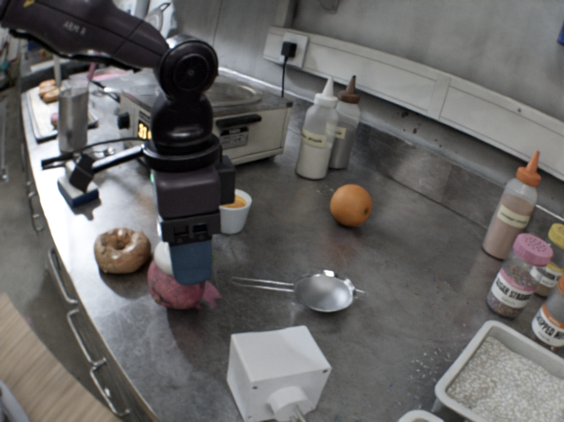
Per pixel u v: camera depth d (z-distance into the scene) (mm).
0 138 2299
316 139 775
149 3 1439
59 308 1254
